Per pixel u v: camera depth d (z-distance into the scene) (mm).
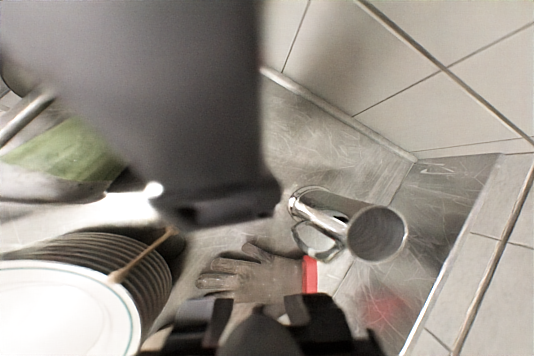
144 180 191
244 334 69
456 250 174
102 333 132
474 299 153
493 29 110
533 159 183
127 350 124
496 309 140
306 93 236
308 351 81
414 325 161
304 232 240
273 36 187
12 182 103
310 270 212
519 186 178
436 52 136
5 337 118
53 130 119
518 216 165
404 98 192
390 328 174
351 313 214
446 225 193
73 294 128
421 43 134
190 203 52
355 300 220
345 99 235
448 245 180
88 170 130
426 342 159
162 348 82
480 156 212
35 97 163
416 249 202
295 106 240
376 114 237
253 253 204
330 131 253
